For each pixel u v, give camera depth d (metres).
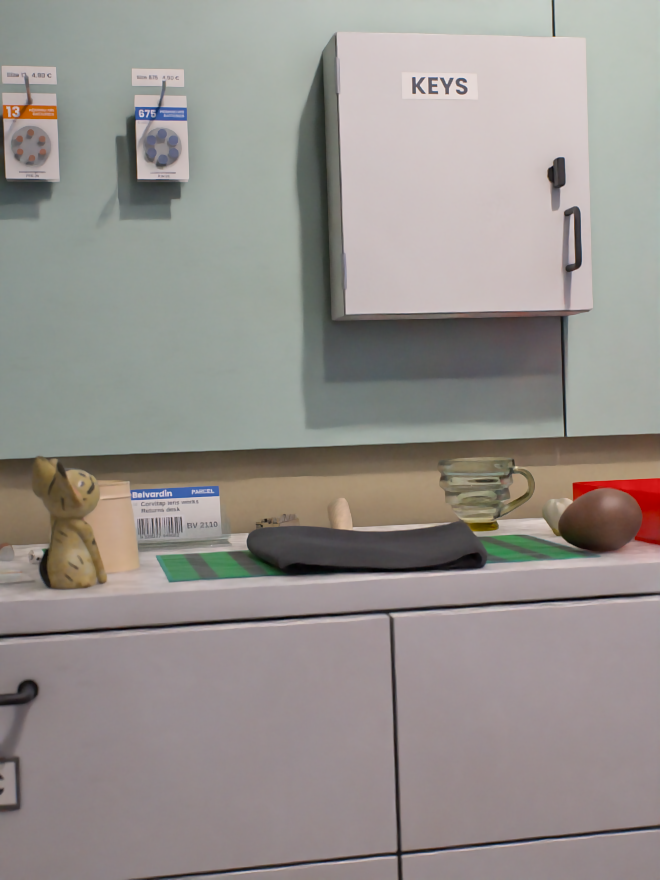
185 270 1.453
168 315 1.450
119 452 1.442
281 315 1.476
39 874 0.985
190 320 1.455
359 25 1.488
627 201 1.557
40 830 0.985
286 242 1.476
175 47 1.447
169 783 1.004
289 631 1.020
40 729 0.984
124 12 1.436
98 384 1.436
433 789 1.046
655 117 1.562
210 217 1.458
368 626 1.033
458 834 1.051
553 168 1.450
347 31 1.486
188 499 1.369
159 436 1.451
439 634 1.045
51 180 1.410
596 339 1.552
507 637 1.056
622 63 1.553
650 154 1.562
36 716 0.983
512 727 1.058
